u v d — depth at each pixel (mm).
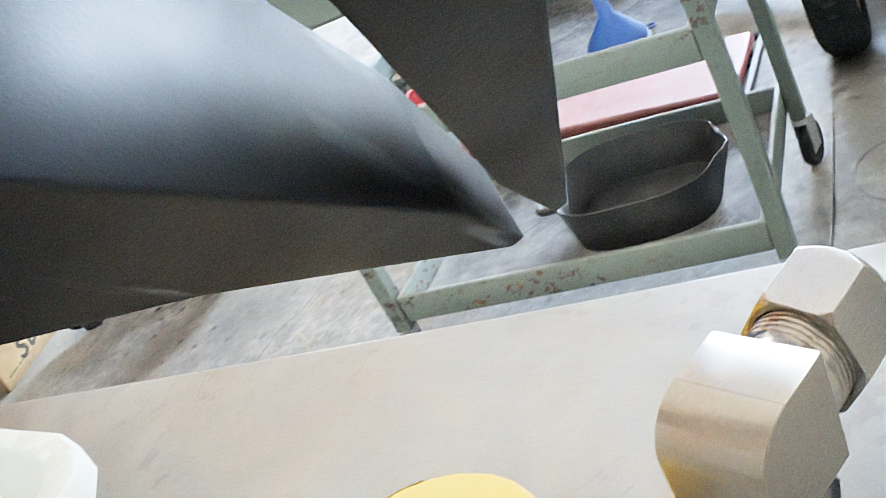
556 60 1585
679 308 291
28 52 52
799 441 166
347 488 298
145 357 2648
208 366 2419
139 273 59
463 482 245
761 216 1492
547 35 64
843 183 1778
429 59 58
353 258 78
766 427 161
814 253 187
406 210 76
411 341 348
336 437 322
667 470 181
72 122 51
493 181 2145
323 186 68
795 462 166
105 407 425
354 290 2371
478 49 60
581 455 262
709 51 1331
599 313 309
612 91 2304
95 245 54
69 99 52
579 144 2024
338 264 77
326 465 312
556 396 287
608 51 1393
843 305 175
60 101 52
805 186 1832
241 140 64
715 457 168
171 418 387
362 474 300
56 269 53
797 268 185
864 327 176
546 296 1963
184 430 374
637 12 1598
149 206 54
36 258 51
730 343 181
